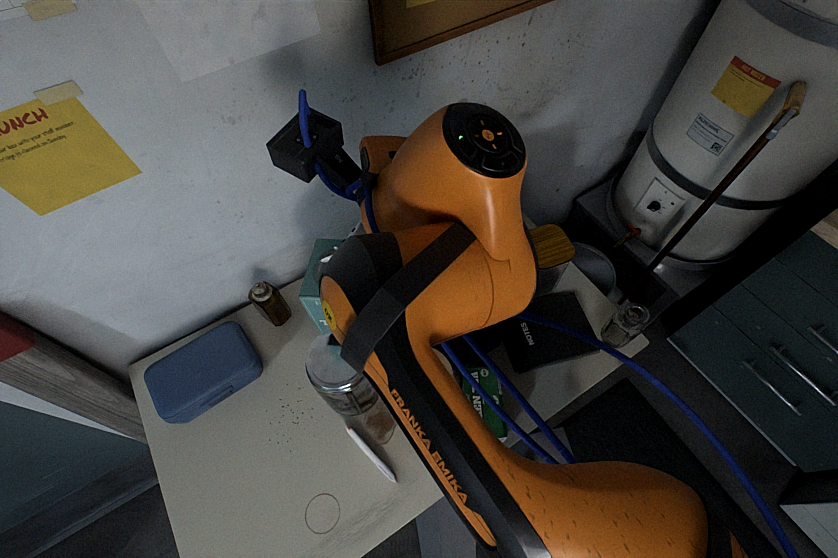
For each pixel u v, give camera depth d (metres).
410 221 0.370
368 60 0.721
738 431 1.563
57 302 0.734
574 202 1.659
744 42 0.956
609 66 1.144
